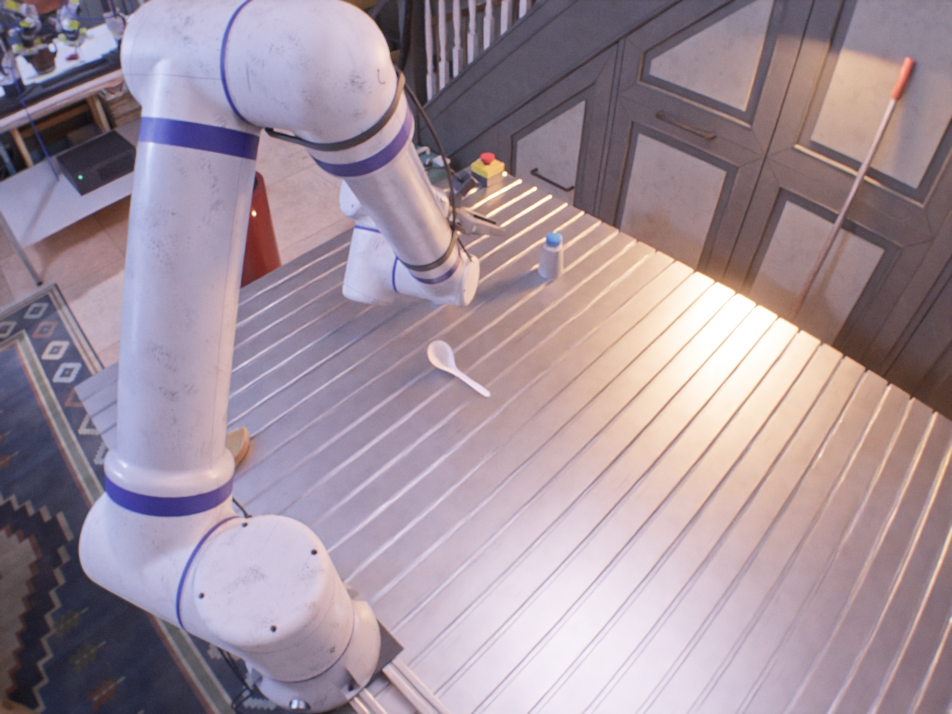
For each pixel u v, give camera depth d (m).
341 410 1.177
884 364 1.960
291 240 2.977
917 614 0.876
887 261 1.784
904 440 1.119
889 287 1.809
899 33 1.395
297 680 0.694
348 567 0.956
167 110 0.549
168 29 0.534
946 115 1.415
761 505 1.030
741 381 1.231
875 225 1.743
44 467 2.030
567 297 1.407
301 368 1.252
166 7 0.544
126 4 3.525
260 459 1.097
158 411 0.618
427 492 1.054
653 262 1.500
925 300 1.732
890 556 0.948
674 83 2.016
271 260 2.248
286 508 1.034
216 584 0.614
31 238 2.664
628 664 0.859
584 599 0.932
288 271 1.471
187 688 1.540
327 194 3.266
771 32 1.675
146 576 0.643
